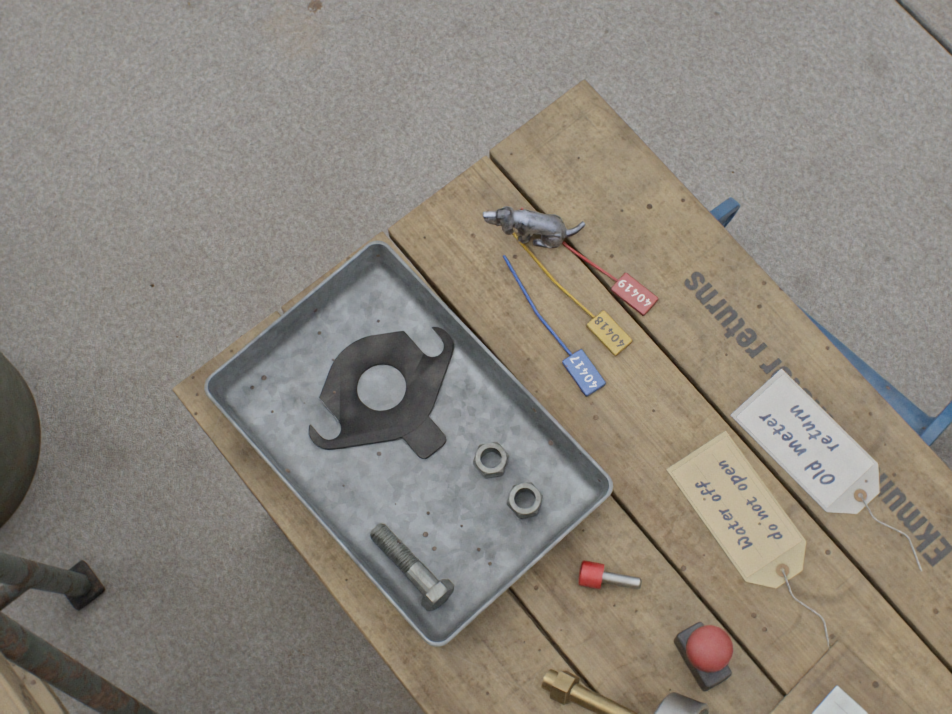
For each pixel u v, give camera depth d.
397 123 1.774
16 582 1.299
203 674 1.592
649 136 1.762
